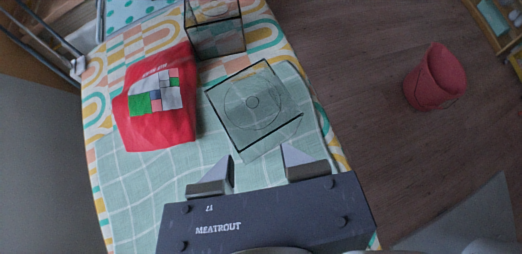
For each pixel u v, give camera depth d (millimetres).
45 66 564
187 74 298
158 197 284
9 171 348
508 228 239
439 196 1121
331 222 116
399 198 1130
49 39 509
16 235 311
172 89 290
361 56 1354
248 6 362
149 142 273
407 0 1504
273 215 127
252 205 134
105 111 319
